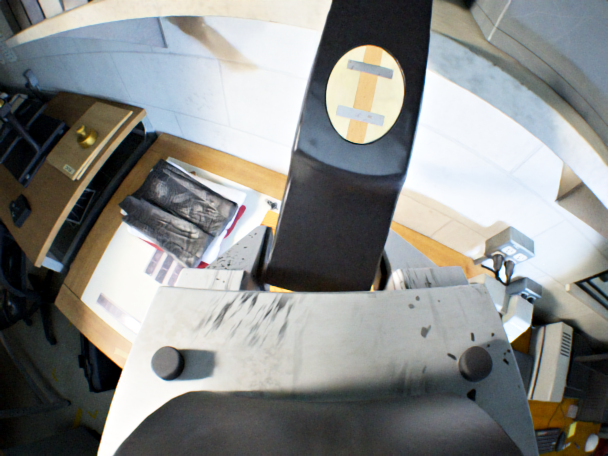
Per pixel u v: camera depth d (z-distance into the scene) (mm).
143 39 343
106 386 798
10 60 542
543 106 66
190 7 91
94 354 803
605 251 312
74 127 585
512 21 62
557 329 562
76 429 823
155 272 558
